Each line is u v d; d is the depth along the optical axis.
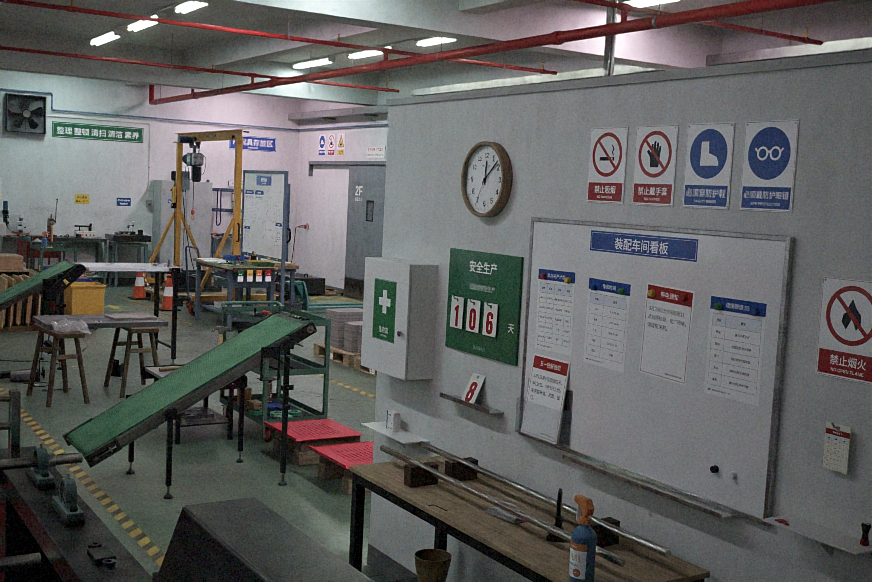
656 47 10.030
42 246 13.733
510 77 13.567
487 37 8.982
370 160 16.824
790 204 2.891
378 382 4.917
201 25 9.625
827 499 2.800
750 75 3.011
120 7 11.368
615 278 3.484
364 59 14.851
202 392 5.960
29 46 13.754
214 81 15.143
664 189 3.304
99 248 17.445
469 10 8.746
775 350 2.923
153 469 6.462
